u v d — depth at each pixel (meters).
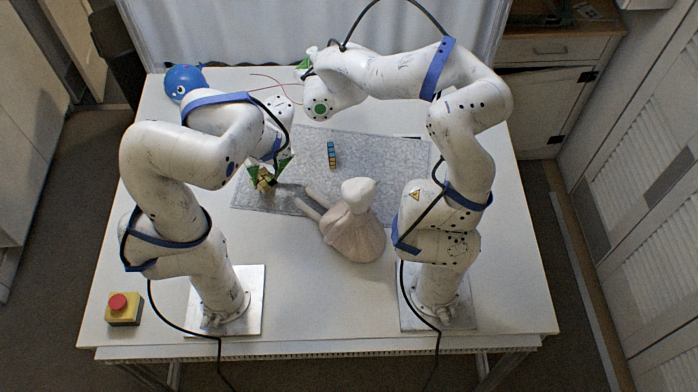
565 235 2.391
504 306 1.288
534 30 1.942
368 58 1.020
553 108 2.292
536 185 2.548
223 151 0.785
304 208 1.413
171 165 0.785
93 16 2.241
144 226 0.910
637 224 1.960
